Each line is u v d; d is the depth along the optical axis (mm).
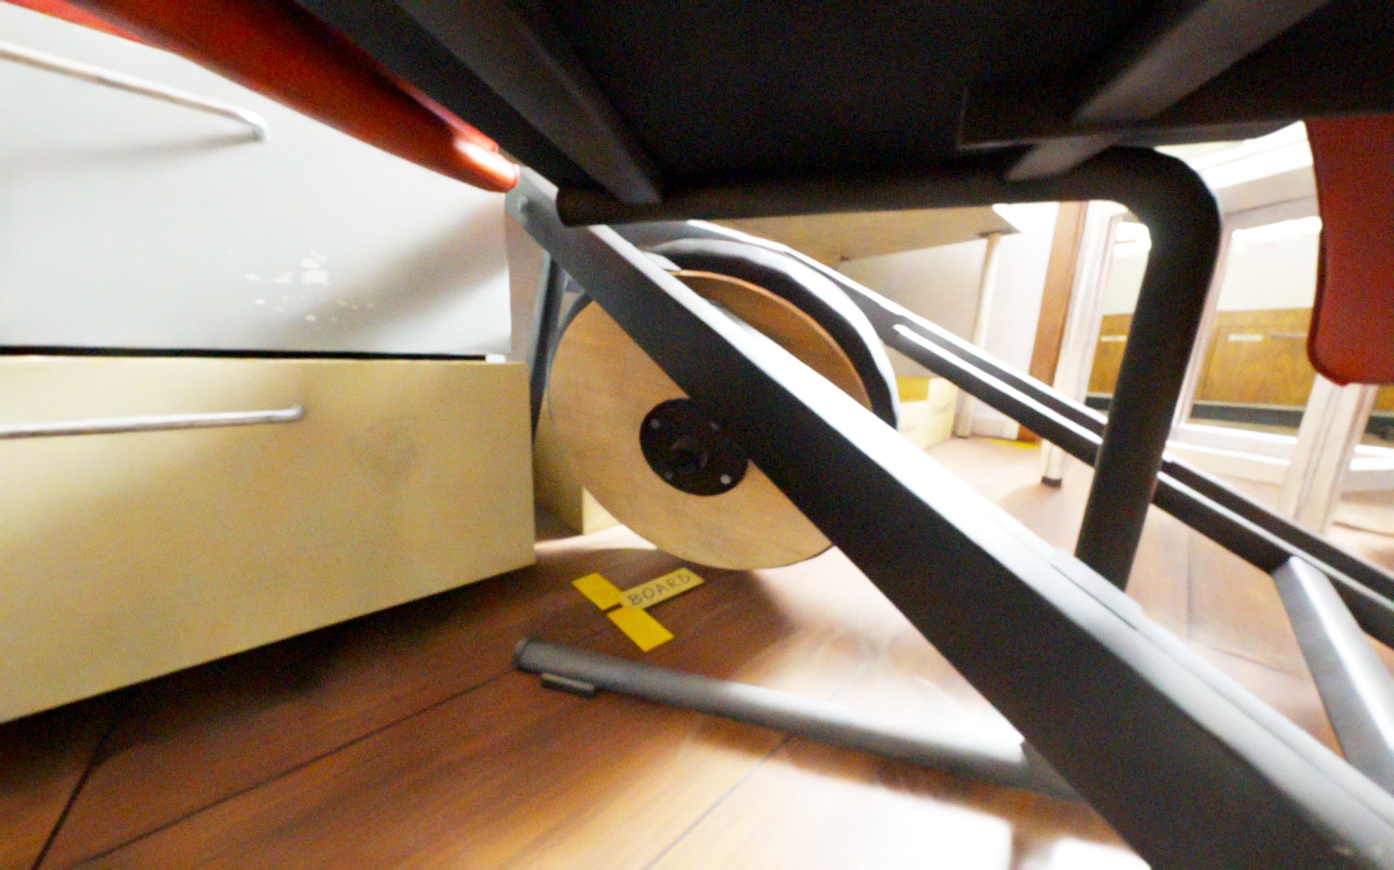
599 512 653
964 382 510
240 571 302
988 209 1197
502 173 307
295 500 315
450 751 296
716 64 163
